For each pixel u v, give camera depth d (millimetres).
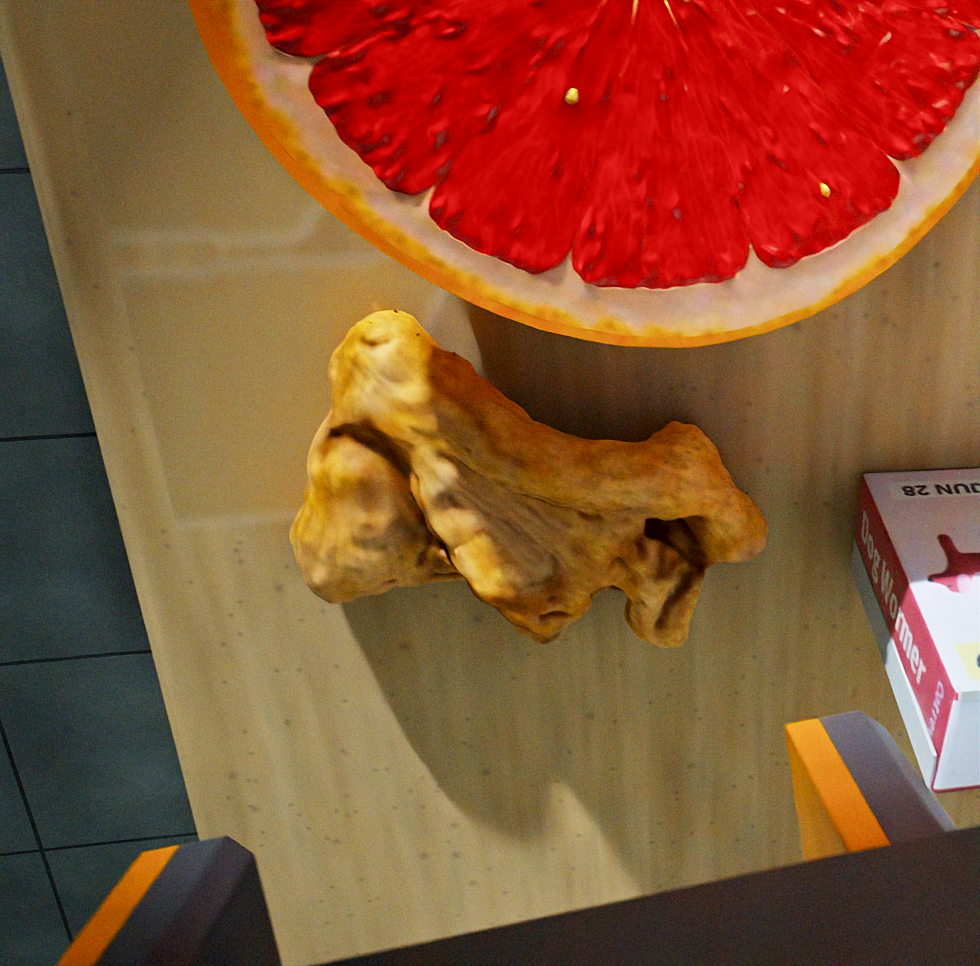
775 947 79
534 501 272
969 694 258
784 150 218
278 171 250
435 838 333
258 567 289
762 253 226
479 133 209
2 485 1204
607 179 216
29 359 1154
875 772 132
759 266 227
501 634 308
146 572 285
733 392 289
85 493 1221
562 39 204
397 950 84
